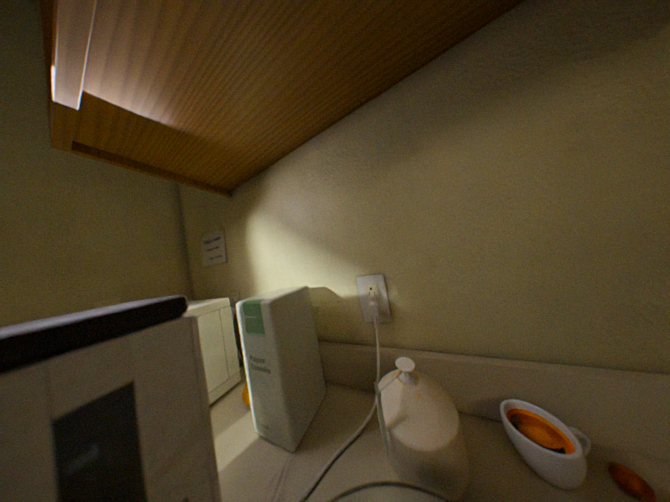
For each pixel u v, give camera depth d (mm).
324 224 393
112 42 194
